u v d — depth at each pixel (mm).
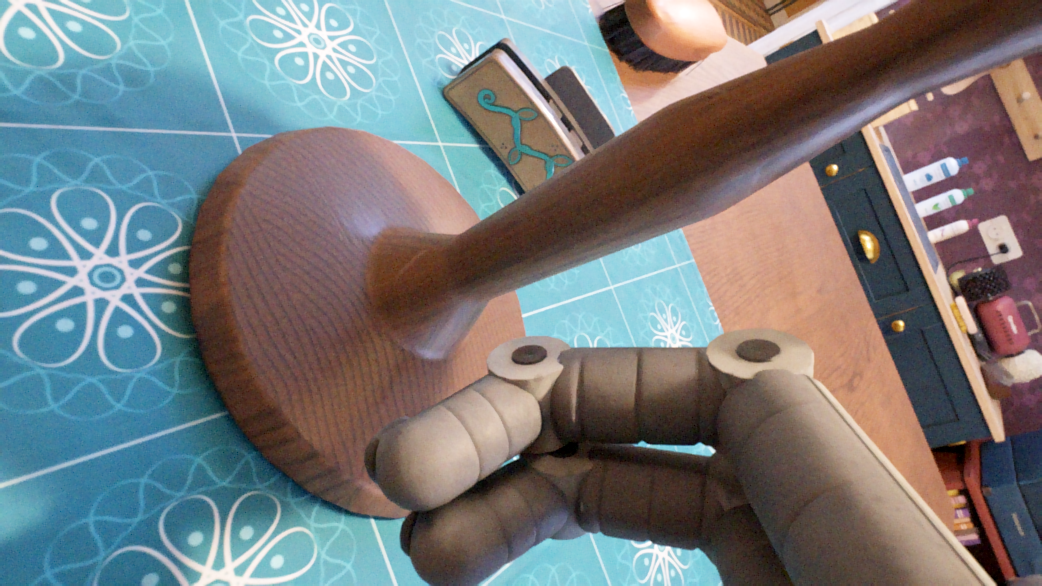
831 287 821
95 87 187
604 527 113
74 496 150
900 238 1960
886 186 1949
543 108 310
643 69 557
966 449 2053
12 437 145
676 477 111
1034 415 2221
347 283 204
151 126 196
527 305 311
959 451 2090
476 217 278
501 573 242
